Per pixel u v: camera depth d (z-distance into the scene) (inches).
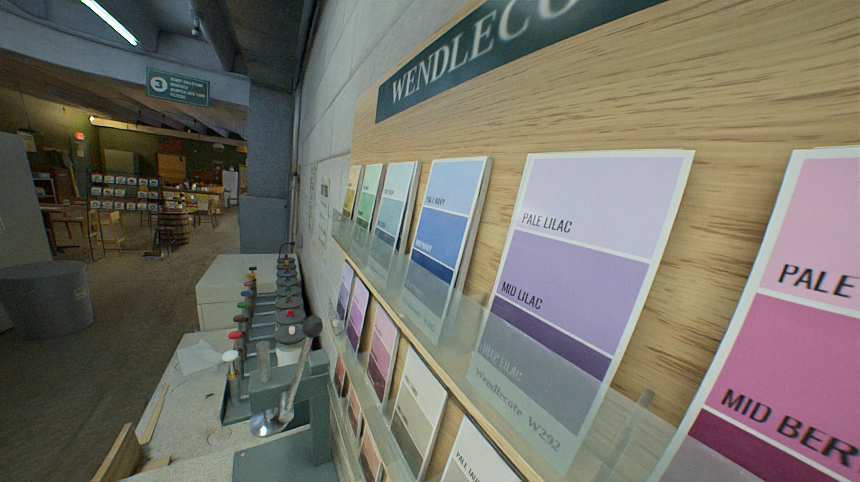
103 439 43.94
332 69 32.28
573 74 4.67
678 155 3.15
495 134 6.49
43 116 211.84
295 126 95.23
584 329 3.93
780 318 2.19
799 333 2.07
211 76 105.05
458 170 7.31
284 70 80.26
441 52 8.61
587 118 4.48
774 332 2.22
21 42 70.53
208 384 38.27
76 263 71.98
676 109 3.34
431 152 9.20
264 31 56.94
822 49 2.18
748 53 2.63
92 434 44.23
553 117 5.07
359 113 17.66
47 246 75.92
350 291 18.04
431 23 10.48
